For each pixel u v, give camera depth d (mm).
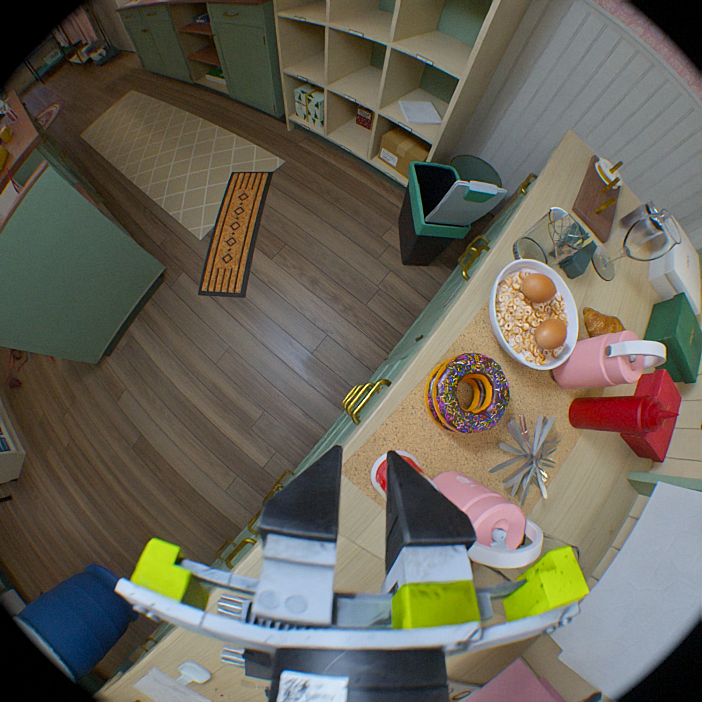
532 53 601
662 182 612
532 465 388
